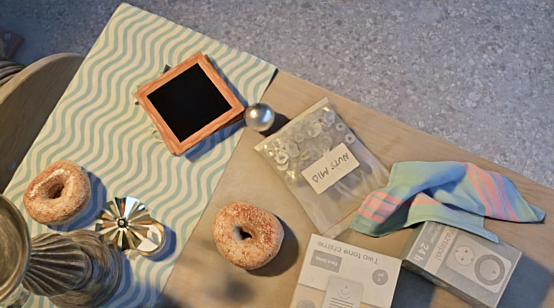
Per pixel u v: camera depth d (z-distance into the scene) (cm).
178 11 170.3
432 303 71.9
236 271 72.7
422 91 164.2
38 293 58.7
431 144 78.0
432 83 165.0
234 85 79.8
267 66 80.3
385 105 162.8
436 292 72.3
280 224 72.6
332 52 167.2
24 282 56.8
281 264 73.0
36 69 107.8
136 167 76.2
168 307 71.2
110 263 69.8
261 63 80.5
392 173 75.2
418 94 164.0
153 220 74.1
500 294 66.5
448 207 75.3
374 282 67.2
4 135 106.5
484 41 169.3
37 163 76.0
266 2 171.6
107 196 75.0
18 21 168.7
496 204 74.1
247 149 77.3
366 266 67.8
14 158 113.6
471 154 77.6
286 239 74.0
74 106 78.3
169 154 76.8
